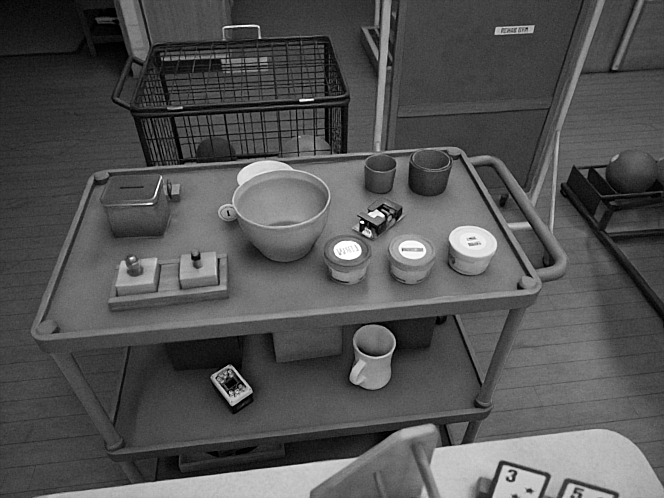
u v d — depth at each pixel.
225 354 1.116
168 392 1.103
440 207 0.994
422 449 0.575
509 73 1.744
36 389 1.680
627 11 3.219
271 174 0.902
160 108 1.383
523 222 2.111
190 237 0.931
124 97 3.231
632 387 1.680
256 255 0.895
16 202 2.427
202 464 1.305
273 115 3.053
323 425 1.046
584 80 3.398
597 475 0.720
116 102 1.441
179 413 1.067
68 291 0.833
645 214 2.349
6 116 3.051
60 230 2.275
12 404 1.640
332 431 1.032
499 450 0.747
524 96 1.811
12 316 1.910
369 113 3.068
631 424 1.584
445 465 0.731
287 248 0.826
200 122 2.992
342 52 3.758
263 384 1.117
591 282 2.032
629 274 2.033
